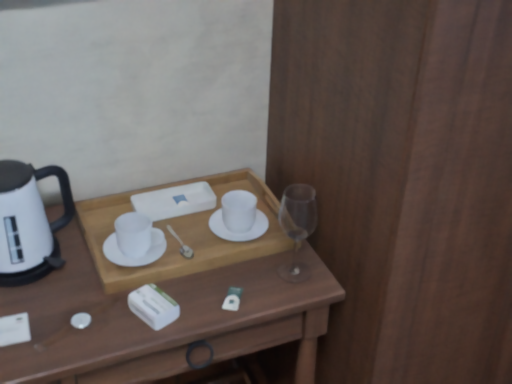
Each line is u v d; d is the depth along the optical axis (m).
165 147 1.806
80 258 1.589
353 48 1.407
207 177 1.811
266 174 1.965
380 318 1.525
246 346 1.542
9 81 1.564
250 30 1.727
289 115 1.748
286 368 2.119
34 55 1.555
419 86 1.232
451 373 1.737
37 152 1.677
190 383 2.082
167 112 1.756
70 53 1.584
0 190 1.411
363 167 1.462
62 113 1.651
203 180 1.803
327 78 1.531
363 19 1.352
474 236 1.493
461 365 1.736
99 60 1.618
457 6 1.161
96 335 1.402
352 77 1.432
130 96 1.695
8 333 1.398
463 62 1.229
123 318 1.442
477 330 1.683
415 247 1.436
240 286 1.531
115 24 1.589
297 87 1.676
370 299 1.545
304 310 1.508
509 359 1.806
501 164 1.407
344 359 1.729
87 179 1.767
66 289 1.506
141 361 1.442
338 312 1.709
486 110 1.313
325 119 1.576
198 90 1.757
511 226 1.524
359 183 1.490
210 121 1.818
